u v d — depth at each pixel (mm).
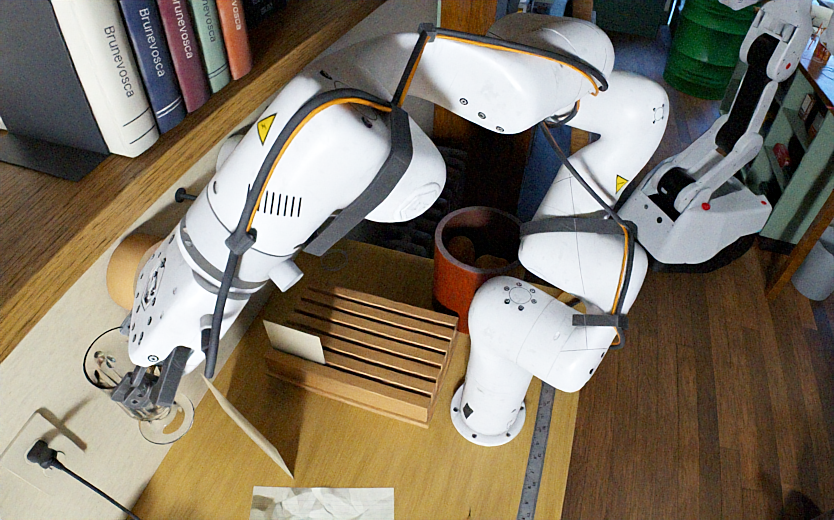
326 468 718
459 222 908
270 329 772
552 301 575
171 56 297
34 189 268
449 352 861
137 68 274
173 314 302
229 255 279
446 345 819
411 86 437
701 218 1987
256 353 871
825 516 1103
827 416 1627
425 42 376
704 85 3538
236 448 735
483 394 670
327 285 914
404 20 1462
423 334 847
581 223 558
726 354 1876
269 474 706
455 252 852
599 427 1666
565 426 770
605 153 563
